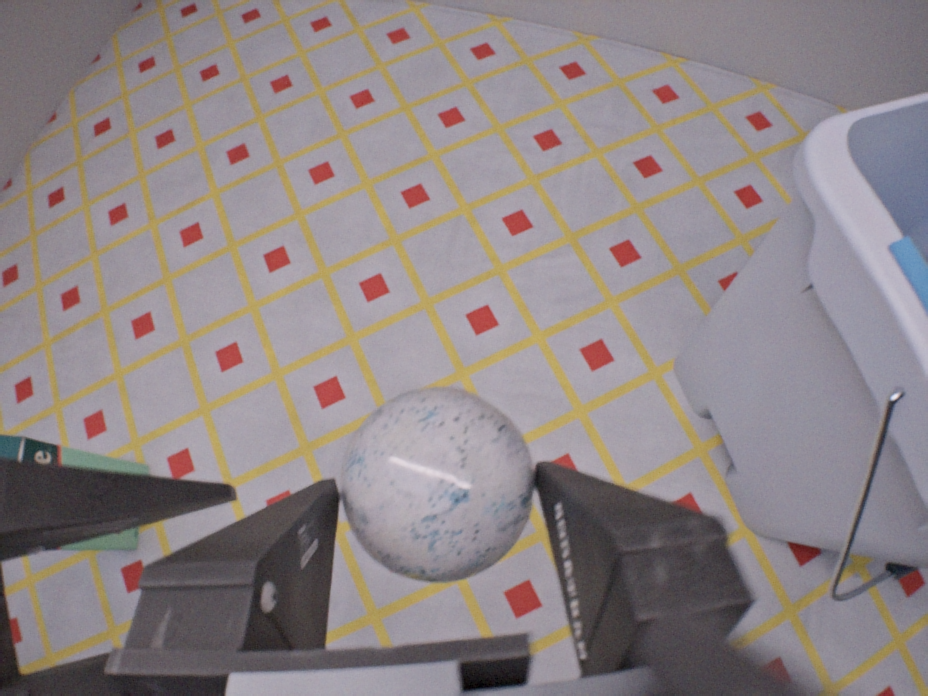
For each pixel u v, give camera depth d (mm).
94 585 502
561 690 88
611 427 526
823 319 278
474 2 699
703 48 643
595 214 599
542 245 591
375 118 660
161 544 513
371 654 89
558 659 464
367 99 671
